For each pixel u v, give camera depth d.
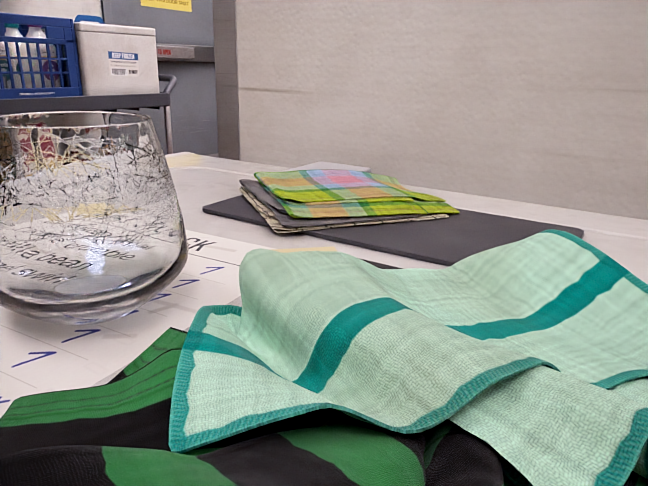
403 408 0.146
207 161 0.633
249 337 0.210
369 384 0.160
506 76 0.541
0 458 0.104
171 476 0.107
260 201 0.416
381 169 0.646
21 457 0.105
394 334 0.164
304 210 0.379
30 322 0.236
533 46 0.520
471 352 0.153
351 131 0.654
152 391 0.155
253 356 0.177
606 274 0.245
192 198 0.460
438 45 0.569
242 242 0.348
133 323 0.238
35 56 1.746
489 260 0.268
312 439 0.136
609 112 0.500
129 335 0.227
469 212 0.423
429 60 0.579
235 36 0.708
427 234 0.365
